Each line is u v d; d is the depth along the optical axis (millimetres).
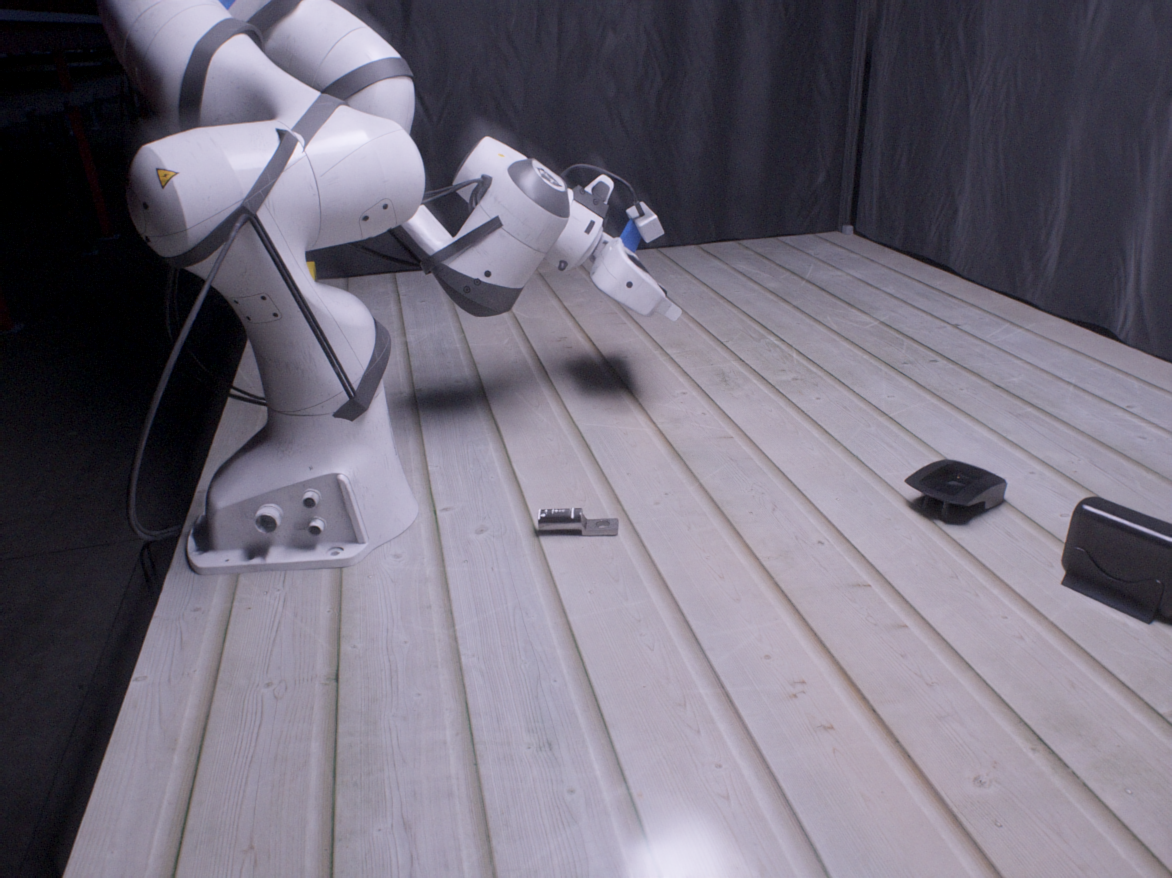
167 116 770
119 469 2912
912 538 837
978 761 587
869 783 573
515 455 1027
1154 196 1222
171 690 678
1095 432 1030
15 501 2733
